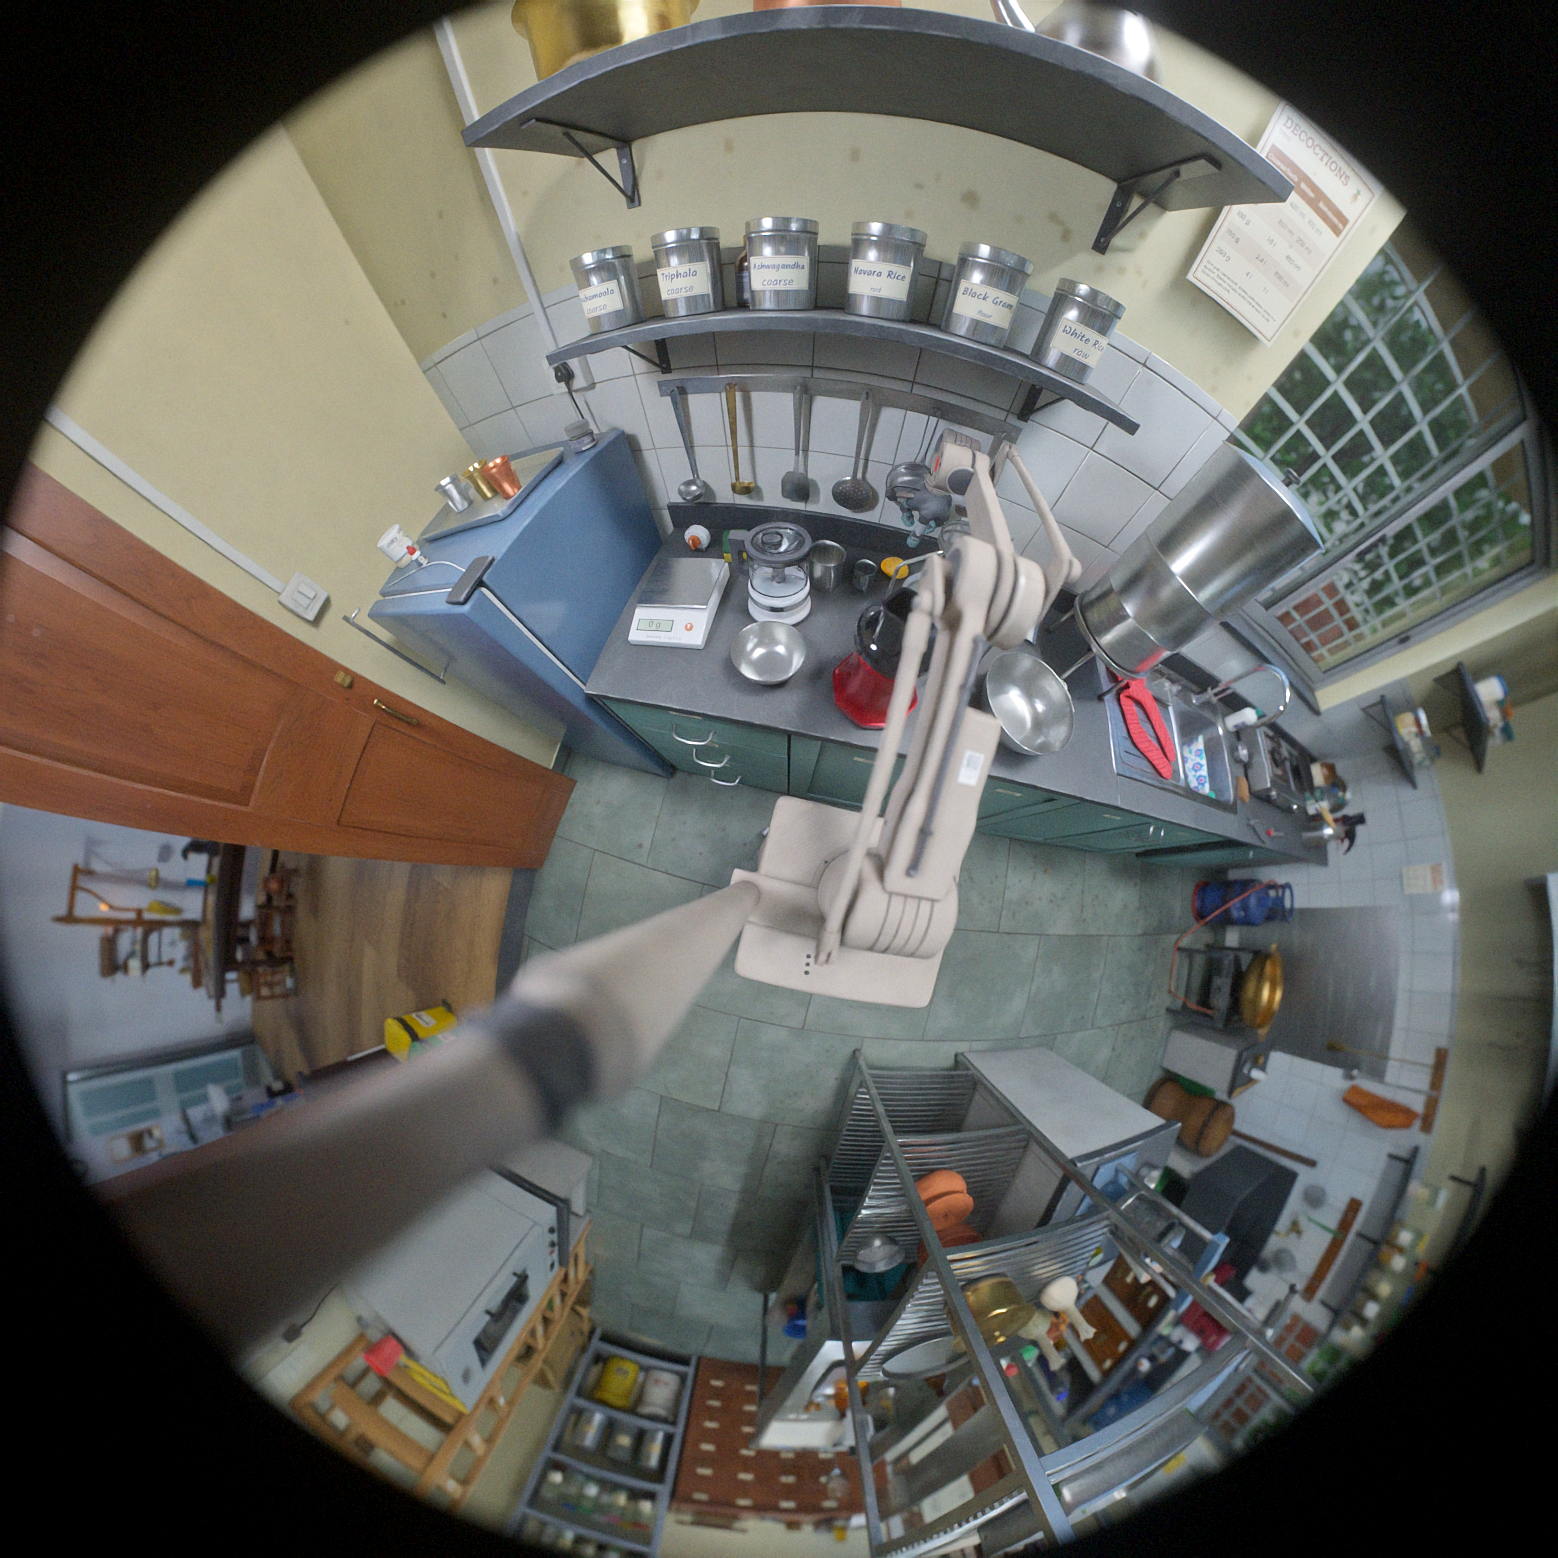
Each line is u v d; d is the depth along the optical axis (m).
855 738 0.676
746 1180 0.940
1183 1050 0.896
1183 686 0.766
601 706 0.845
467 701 0.867
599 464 0.512
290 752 0.278
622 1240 0.713
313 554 0.247
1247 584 0.232
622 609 0.814
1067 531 0.577
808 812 0.582
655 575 0.722
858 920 0.317
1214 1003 0.815
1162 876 1.375
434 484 0.470
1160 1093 0.864
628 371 0.406
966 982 1.266
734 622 0.752
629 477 0.623
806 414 0.506
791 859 0.559
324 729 0.354
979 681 0.723
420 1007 1.062
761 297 0.216
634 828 1.446
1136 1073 1.006
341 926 1.115
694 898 1.371
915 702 0.672
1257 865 0.995
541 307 0.222
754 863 1.419
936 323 0.271
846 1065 1.160
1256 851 0.719
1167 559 0.337
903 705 0.269
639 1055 0.075
